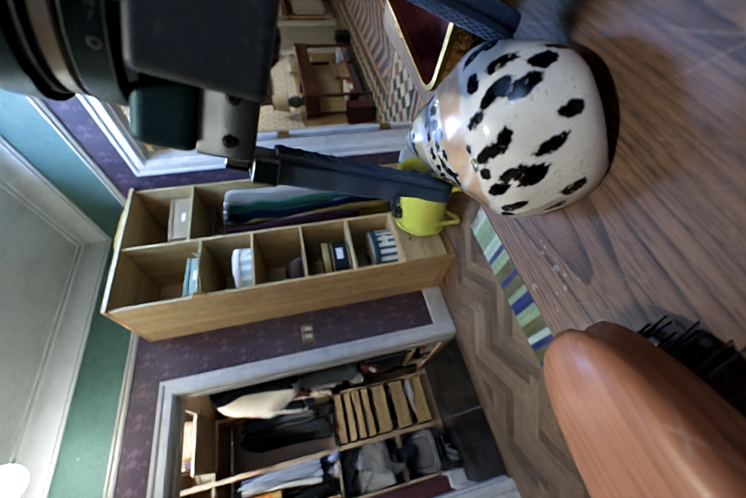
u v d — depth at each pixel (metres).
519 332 1.710
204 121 0.110
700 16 0.098
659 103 0.112
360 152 2.578
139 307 1.892
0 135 1.862
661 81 0.110
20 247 2.045
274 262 2.631
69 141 1.966
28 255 2.094
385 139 2.561
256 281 2.102
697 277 0.109
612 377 0.095
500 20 0.141
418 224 2.086
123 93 0.100
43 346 2.099
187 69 0.085
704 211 0.104
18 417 1.860
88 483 1.851
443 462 2.891
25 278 2.046
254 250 2.211
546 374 0.124
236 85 0.091
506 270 1.730
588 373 0.102
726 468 0.074
